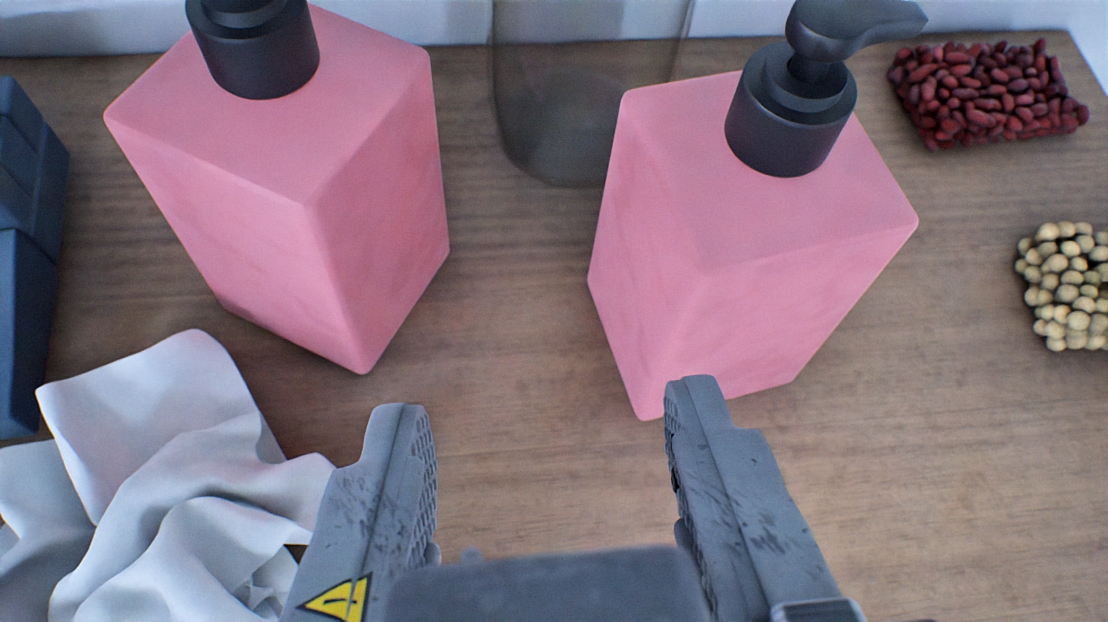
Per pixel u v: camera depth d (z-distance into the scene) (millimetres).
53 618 248
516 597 73
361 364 328
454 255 374
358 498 138
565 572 76
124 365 300
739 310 259
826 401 350
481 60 438
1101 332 354
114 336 341
